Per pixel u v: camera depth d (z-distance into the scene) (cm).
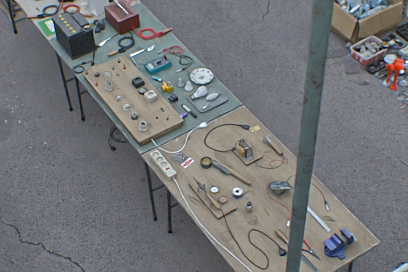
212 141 429.5
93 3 507.2
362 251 376.4
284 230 386.2
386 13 586.6
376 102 552.3
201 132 434.4
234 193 399.8
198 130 435.6
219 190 402.8
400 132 531.4
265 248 379.0
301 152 264.5
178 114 438.3
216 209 394.2
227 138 430.8
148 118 436.7
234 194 399.4
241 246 380.2
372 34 590.0
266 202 398.8
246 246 380.1
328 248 370.2
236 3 636.4
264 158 419.8
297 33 607.8
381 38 598.6
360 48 587.9
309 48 231.4
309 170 271.1
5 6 637.5
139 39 492.3
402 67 546.6
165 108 441.9
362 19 576.6
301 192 279.6
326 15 219.7
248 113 443.9
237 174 408.9
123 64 469.1
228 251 377.8
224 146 426.6
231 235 384.9
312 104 246.1
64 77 531.9
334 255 373.8
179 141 430.1
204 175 410.2
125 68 465.9
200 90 450.4
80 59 480.2
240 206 397.4
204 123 437.3
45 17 510.3
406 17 618.2
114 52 481.4
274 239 382.6
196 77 465.3
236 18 622.8
